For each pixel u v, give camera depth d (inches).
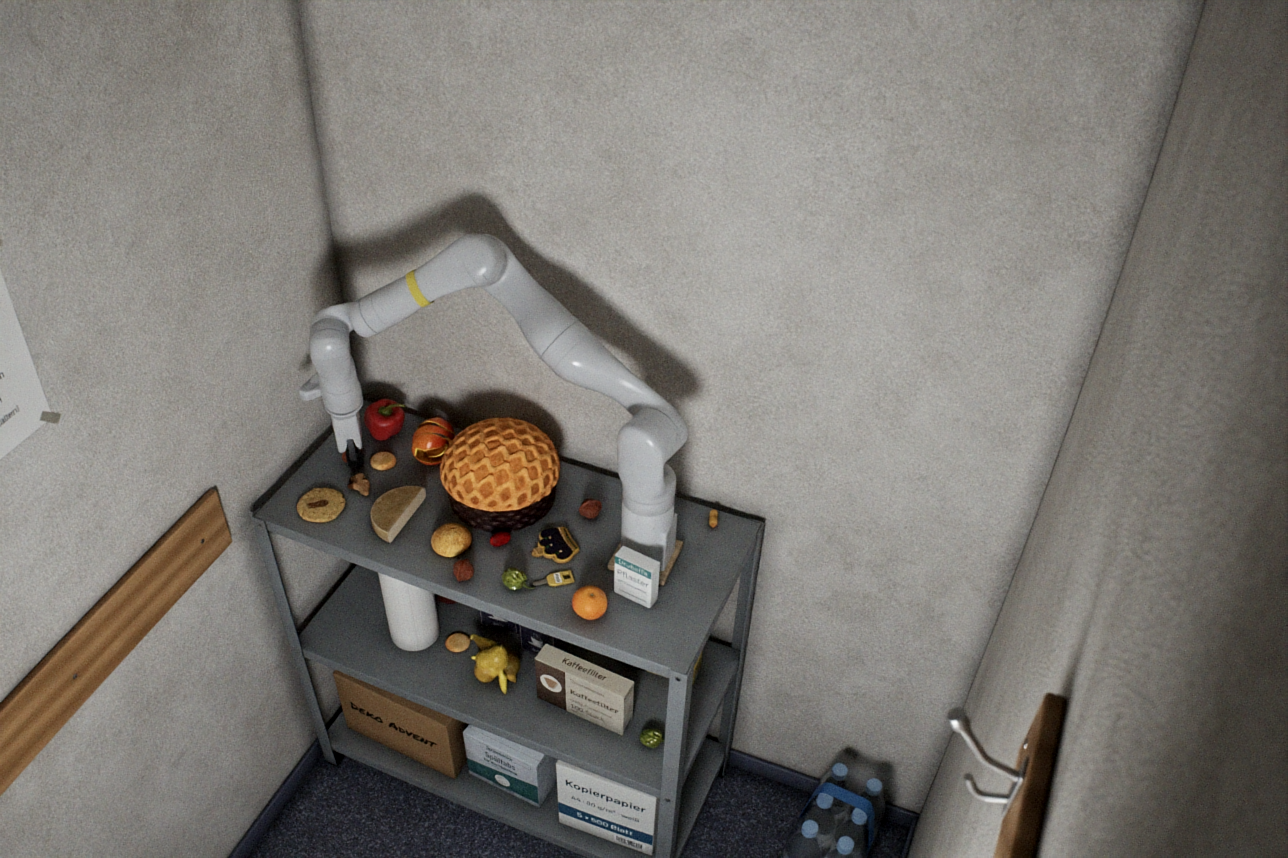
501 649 91.61
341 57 75.47
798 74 63.47
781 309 74.09
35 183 58.16
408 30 71.99
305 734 104.71
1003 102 59.61
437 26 70.95
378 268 86.64
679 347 79.56
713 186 70.37
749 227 71.18
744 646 94.99
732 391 80.10
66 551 68.52
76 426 66.50
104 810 78.61
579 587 80.48
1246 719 15.61
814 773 104.83
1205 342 28.64
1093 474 47.14
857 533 83.70
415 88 74.69
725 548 83.66
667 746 81.15
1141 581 28.03
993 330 68.61
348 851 100.45
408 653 95.05
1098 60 56.07
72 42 57.45
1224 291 27.77
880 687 93.43
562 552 82.52
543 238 78.37
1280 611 15.61
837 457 79.96
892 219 66.79
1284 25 27.88
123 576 74.19
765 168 68.12
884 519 81.77
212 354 77.01
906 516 80.75
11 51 53.89
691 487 87.71
